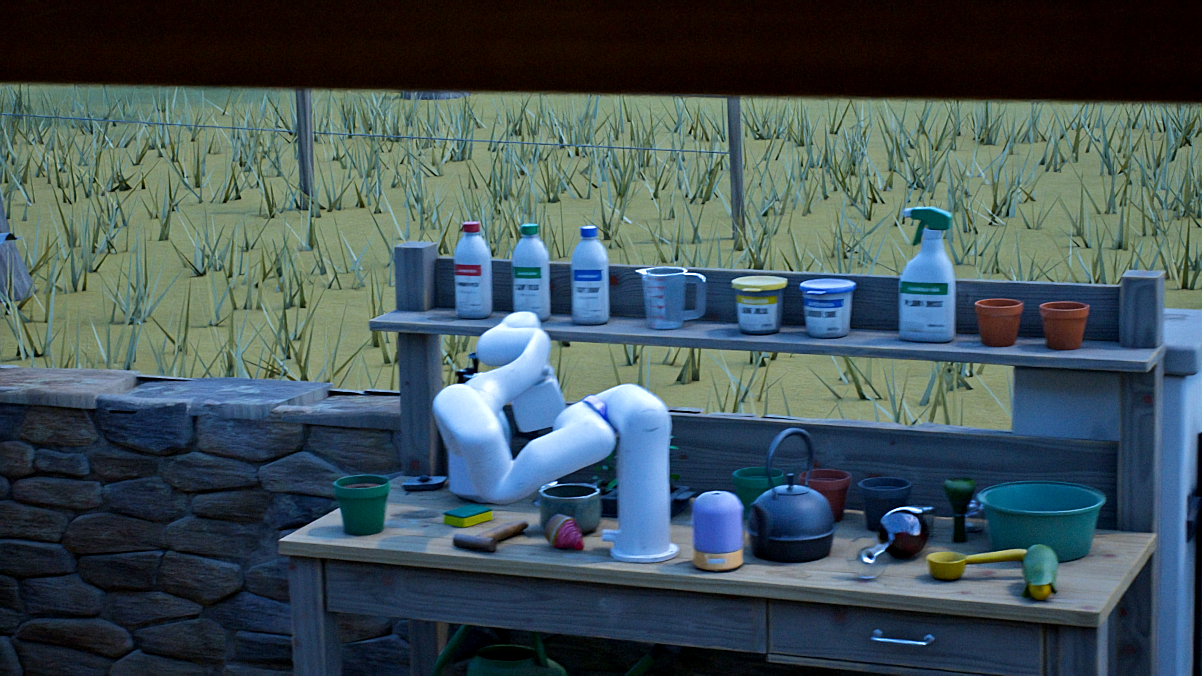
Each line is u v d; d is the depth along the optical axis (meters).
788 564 4.974
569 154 17.870
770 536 4.975
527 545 5.150
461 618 5.154
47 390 6.237
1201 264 11.944
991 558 4.840
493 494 4.979
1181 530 5.238
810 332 5.248
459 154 17.733
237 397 6.089
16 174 16.805
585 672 5.853
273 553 6.102
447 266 5.643
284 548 5.231
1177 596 5.263
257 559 6.121
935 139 16.783
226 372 10.398
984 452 5.280
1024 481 5.114
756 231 13.521
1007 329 5.103
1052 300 5.171
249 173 16.008
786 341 5.219
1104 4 1.281
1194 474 5.321
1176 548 5.245
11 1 1.508
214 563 6.145
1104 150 16.275
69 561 6.296
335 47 1.438
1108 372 5.230
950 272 5.145
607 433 4.963
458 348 11.119
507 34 1.399
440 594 5.161
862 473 5.384
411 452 5.703
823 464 5.411
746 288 5.253
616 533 5.052
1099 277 12.571
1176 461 5.212
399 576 5.187
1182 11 1.268
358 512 5.230
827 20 1.334
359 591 5.227
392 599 5.203
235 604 6.156
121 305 12.210
